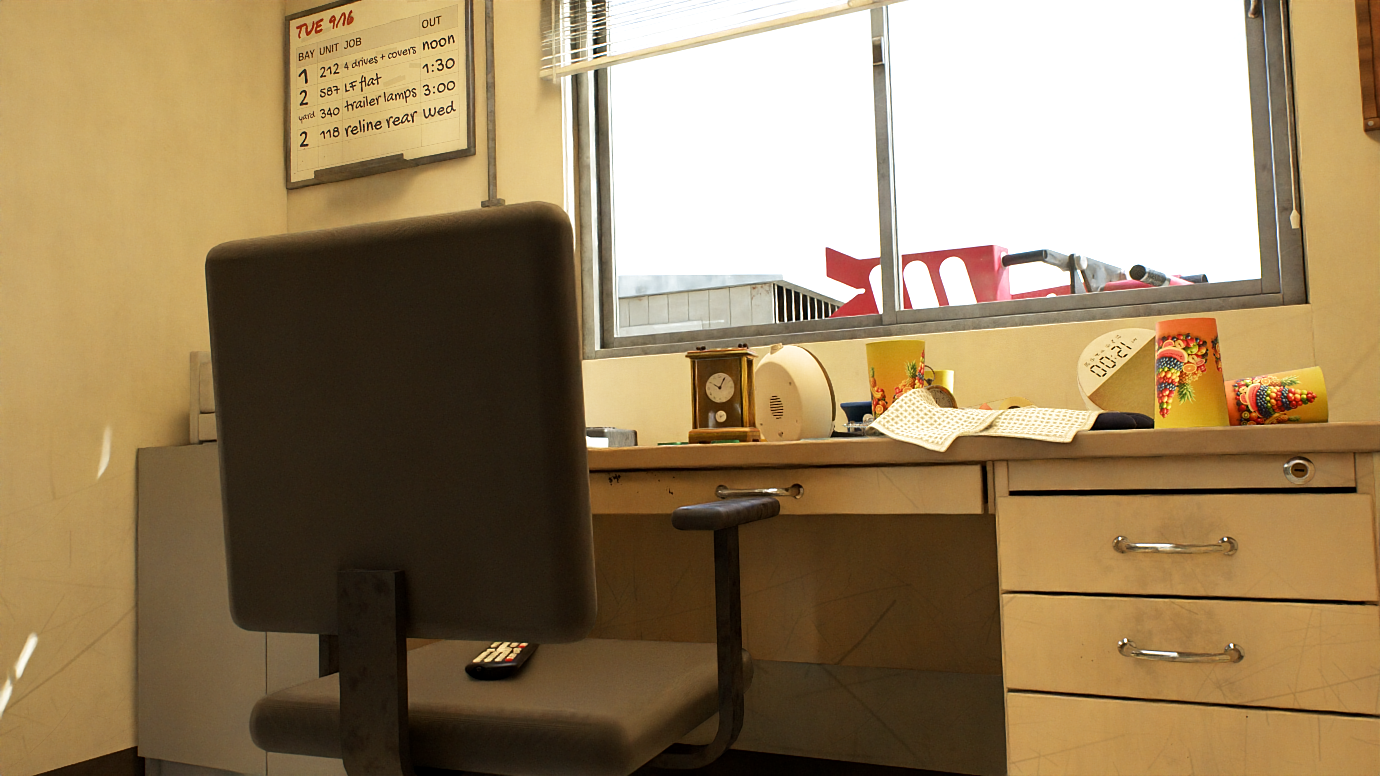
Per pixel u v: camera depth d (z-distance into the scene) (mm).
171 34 2558
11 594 2149
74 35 2335
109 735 2322
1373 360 1731
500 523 1004
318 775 2113
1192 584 1176
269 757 2175
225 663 2243
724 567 1176
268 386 1098
